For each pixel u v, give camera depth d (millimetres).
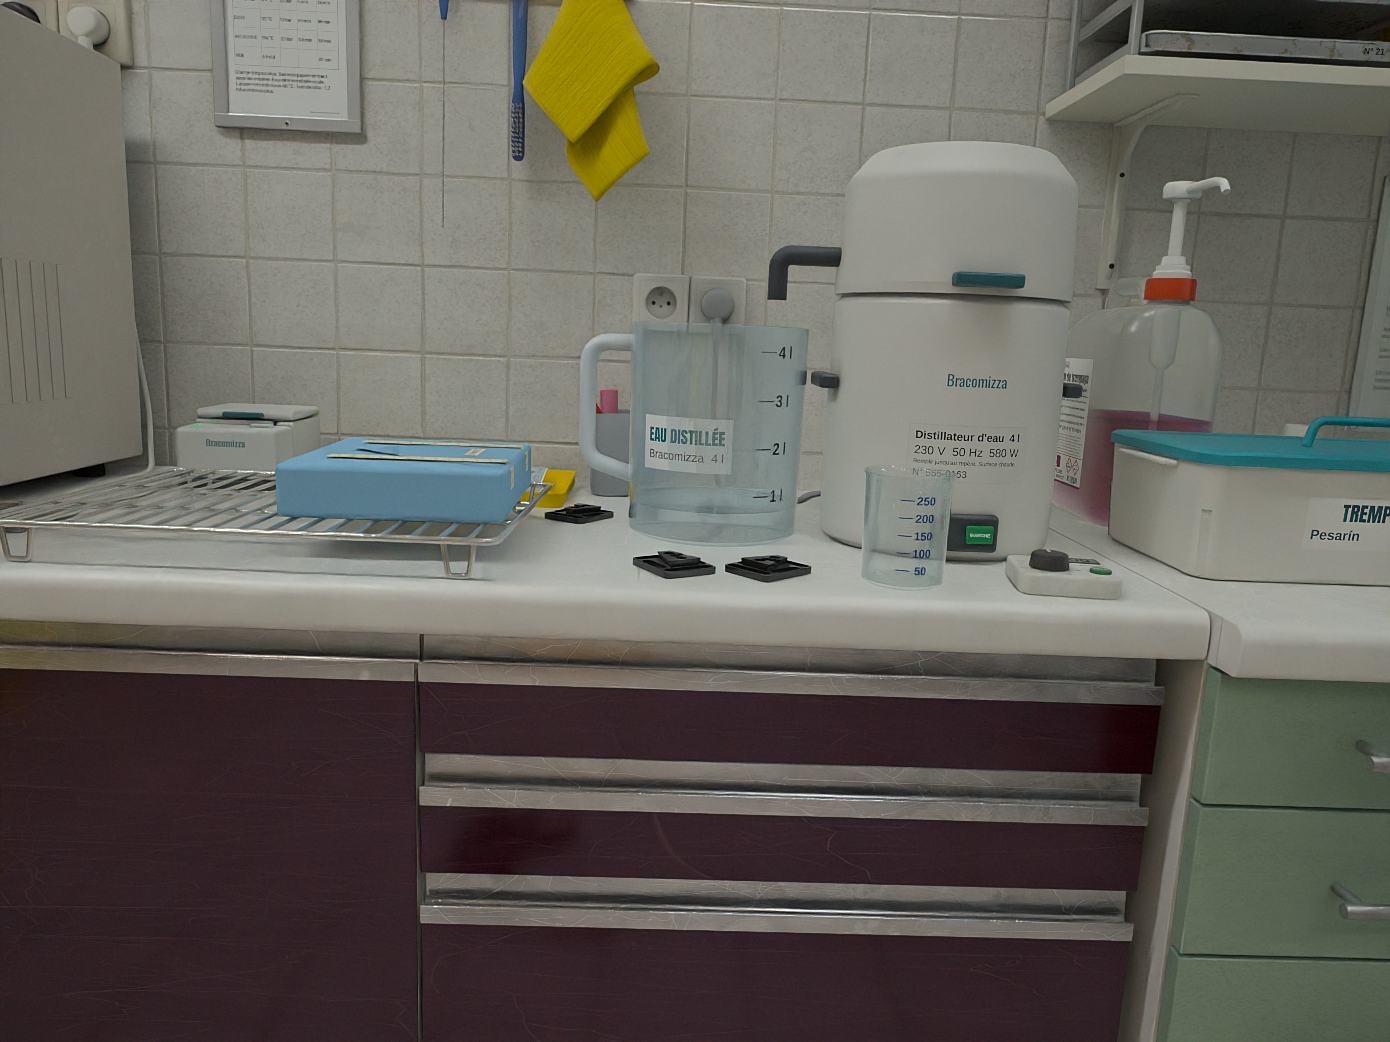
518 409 1293
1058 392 938
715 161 1242
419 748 816
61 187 1061
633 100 1149
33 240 1018
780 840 825
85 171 1102
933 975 850
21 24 987
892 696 803
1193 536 892
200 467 1093
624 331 1278
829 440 990
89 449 1130
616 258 1261
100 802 805
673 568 824
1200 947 812
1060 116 1220
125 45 1193
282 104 1216
